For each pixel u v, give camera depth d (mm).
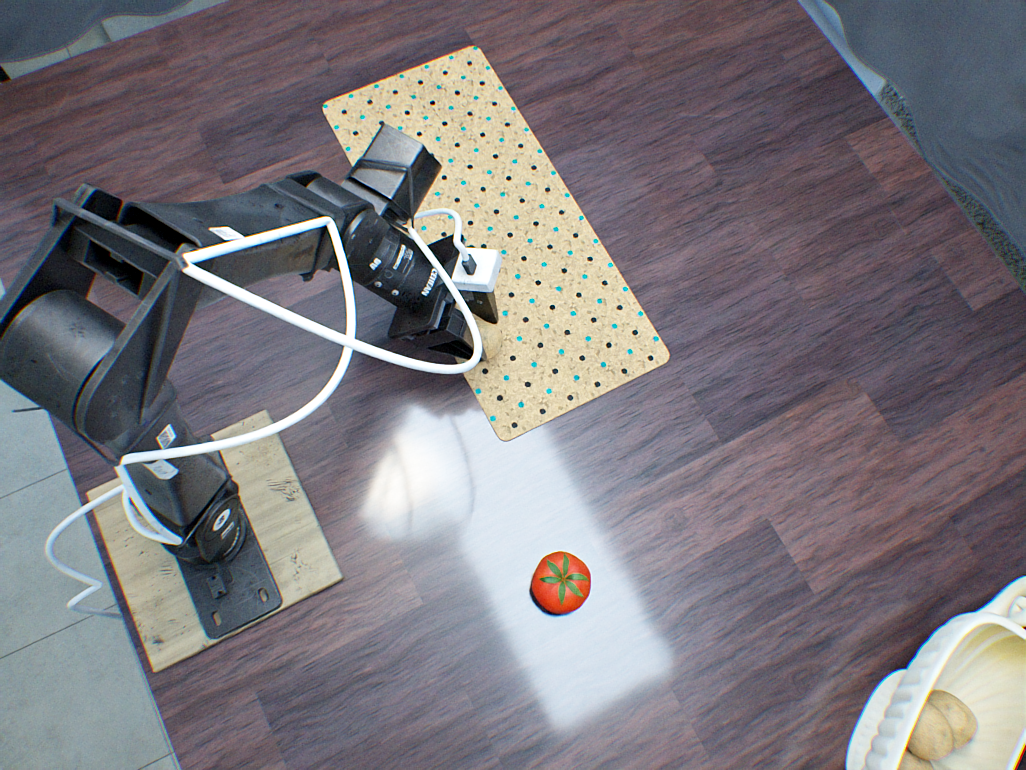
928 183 1025
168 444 567
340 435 877
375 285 767
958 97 958
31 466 1725
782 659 826
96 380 447
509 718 794
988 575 866
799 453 899
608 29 1076
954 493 894
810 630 837
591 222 979
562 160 1006
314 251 620
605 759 787
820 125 1045
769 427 907
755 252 978
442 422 888
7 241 930
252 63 1028
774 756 796
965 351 951
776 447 900
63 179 960
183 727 775
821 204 1006
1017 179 956
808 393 923
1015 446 916
